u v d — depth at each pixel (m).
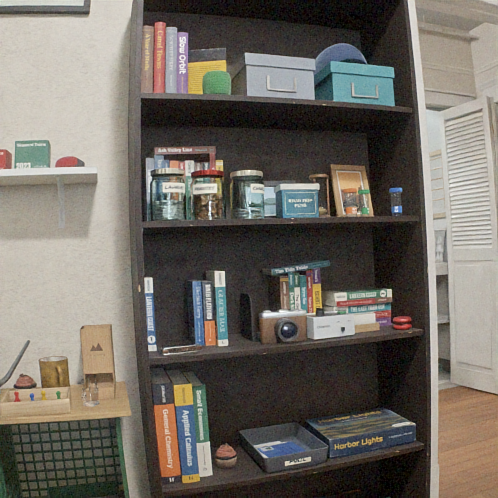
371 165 1.756
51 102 1.458
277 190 1.420
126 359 1.526
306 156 1.693
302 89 1.392
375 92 1.468
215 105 1.353
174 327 1.535
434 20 3.652
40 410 1.116
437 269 4.011
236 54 1.618
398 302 1.630
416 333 1.494
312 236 1.695
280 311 1.411
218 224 1.301
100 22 1.509
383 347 1.726
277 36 1.667
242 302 1.518
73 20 1.479
